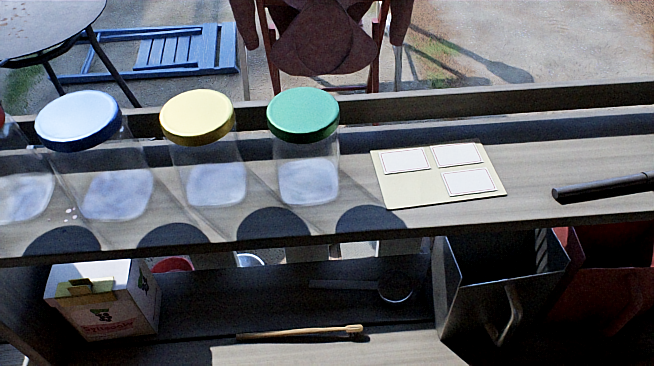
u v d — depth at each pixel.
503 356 0.673
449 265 0.599
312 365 0.670
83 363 0.679
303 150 0.542
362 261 0.778
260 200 0.496
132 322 0.671
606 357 0.669
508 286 0.588
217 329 0.707
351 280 0.756
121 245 0.463
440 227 0.472
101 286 0.597
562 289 0.635
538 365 0.664
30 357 0.627
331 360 0.674
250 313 0.723
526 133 0.553
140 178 0.520
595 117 0.568
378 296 0.737
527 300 0.635
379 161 0.526
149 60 2.427
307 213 0.484
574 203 0.485
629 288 0.592
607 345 0.680
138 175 0.523
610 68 2.330
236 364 0.673
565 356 0.671
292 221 0.478
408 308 0.723
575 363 0.664
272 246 0.474
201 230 0.473
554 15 2.652
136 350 0.689
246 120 0.533
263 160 0.533
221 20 2.691
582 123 0.562
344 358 0.676
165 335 0.703
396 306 0.725
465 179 0.505
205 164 0.531
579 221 0.481
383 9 1.535
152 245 0.463
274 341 0.694
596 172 0.512
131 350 0.689
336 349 0.684
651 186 0.498
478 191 0.494
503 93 0.531
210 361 0.677
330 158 0.533
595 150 0.533
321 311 0.723
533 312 0.668
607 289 0.627
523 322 0.689
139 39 2.577
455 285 0.587
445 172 0.512
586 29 2.555
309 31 1.465
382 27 1.627
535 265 0.657
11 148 0.861
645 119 0.564
